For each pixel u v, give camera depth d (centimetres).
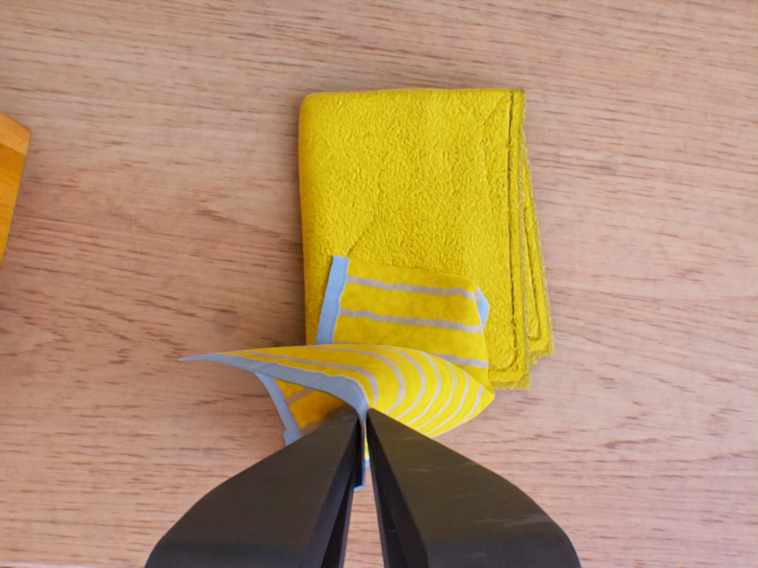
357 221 25.6
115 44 26.2
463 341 24.6
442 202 26.2
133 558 24.5
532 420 27.3
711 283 29.1
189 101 26.4
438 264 25.9
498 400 27.2
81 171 25.6
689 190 29.4
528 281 26.7
